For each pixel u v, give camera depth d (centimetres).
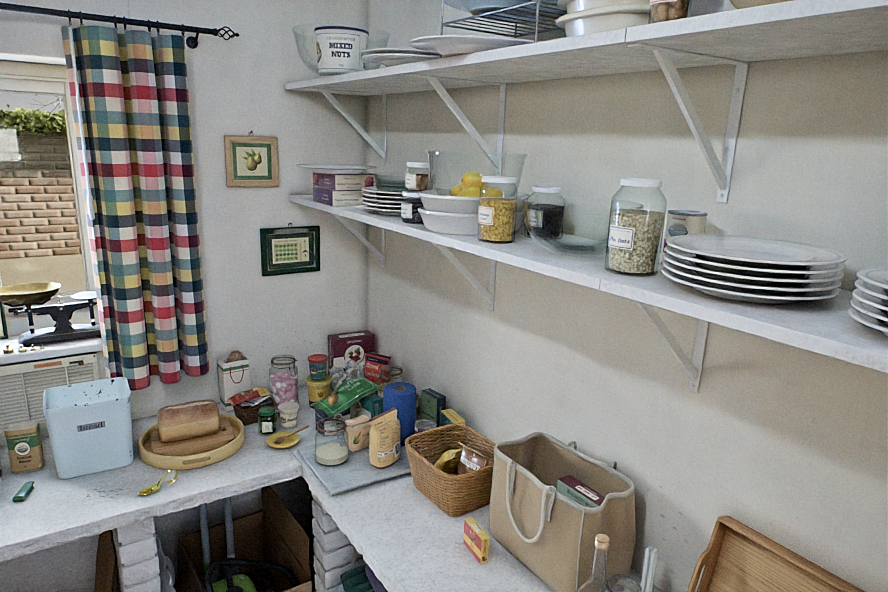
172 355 215.5
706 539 137.0
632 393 150.0
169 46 193.6
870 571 108.9
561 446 165.5
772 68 113.0
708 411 132.7
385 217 182.9
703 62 118.9
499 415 197.4
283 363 231.4
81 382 213.4
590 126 151.3
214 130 219.7
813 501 116.0
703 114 125.6
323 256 254.8
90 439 187.5
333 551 200.2
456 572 152.9
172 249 218.3
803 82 108.8
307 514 280.4
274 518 240.3
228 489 187.9
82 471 189.0
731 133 120.7
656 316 120.3
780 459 120.4
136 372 209.6
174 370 217.1
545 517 144.9
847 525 111.3
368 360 258.3
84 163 189.0
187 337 220.7
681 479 140.7
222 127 220.9
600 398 159.2
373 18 236.4
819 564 116.4
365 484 188.3
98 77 185.4
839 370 109.4
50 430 181.6
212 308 234.3
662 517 146.6
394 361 255.2
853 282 105.8
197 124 216.1
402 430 209.4
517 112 173.2
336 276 260.4
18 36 183.0
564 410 171.2
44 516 169.2
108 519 170.0
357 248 262.8
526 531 152.2
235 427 221.6
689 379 135.4
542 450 172.7
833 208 107.1
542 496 141.5
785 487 120.2
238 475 192.8
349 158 251.0
